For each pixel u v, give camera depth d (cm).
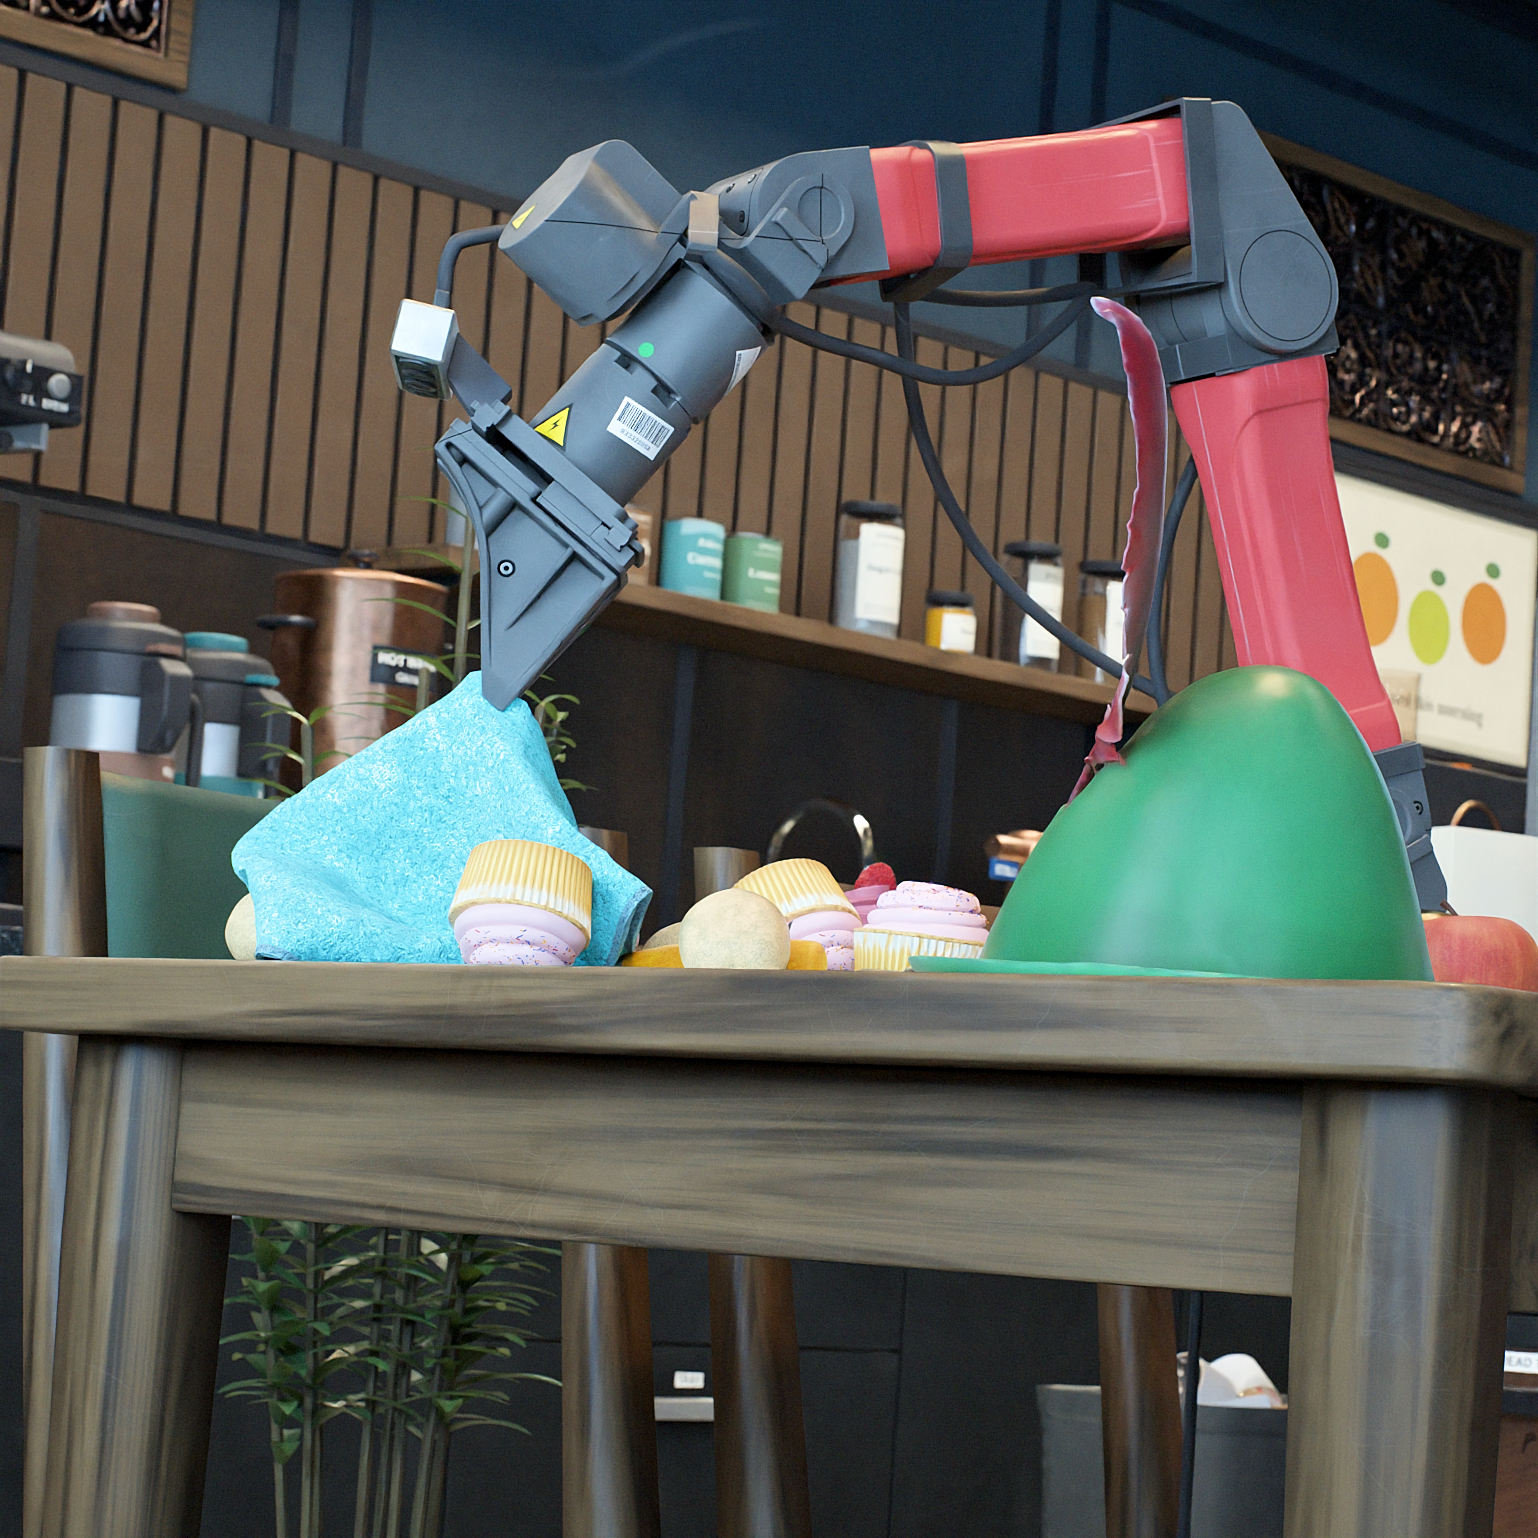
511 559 193.2
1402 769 209.8
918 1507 563.5
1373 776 167.8
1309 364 208.8
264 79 575.8
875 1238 161.5
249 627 571.1
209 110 566.7
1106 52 709.7
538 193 194.5
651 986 163.9
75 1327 189.4
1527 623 795.4
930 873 672.4
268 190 574.0
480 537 192.2
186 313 563.2
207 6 568.8
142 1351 187.4
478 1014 170.0
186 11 564.0
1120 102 713.2
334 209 583.1
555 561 193.2
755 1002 160.2
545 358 611.4
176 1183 188.5
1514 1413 384.0
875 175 197.4
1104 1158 154.8
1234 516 209.4
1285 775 165.2
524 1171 174.3
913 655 637.4
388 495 588.7
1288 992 144.3
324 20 583.9
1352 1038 142.3
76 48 550.5
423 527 593.3
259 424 571.9
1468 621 781.0
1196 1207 151.8
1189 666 721.3
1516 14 799.7
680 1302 531.4
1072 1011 150.3
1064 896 166.7
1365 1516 143.8
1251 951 163.2
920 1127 160.7
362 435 585.4
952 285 680.2
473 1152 176.4
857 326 661.1
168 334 560.8
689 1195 168.1
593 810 617.9
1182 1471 260.2
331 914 186.4
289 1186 183.6
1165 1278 152.4
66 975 187.4
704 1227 167.3
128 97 556.7
